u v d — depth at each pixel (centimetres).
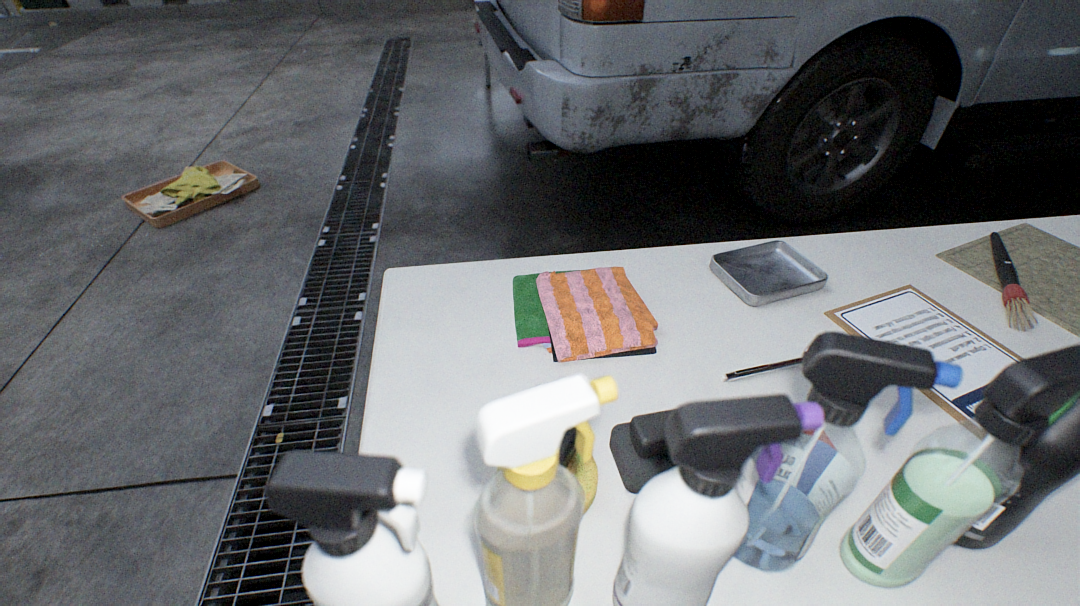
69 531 122.1
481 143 298.8
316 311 184.5
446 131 312.8
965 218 235.9
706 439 27.0
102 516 125.1
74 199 246.9
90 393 154.7
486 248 215.5
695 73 169.2
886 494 40.2
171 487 131.3
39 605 109.4
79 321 179.5
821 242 85.7
